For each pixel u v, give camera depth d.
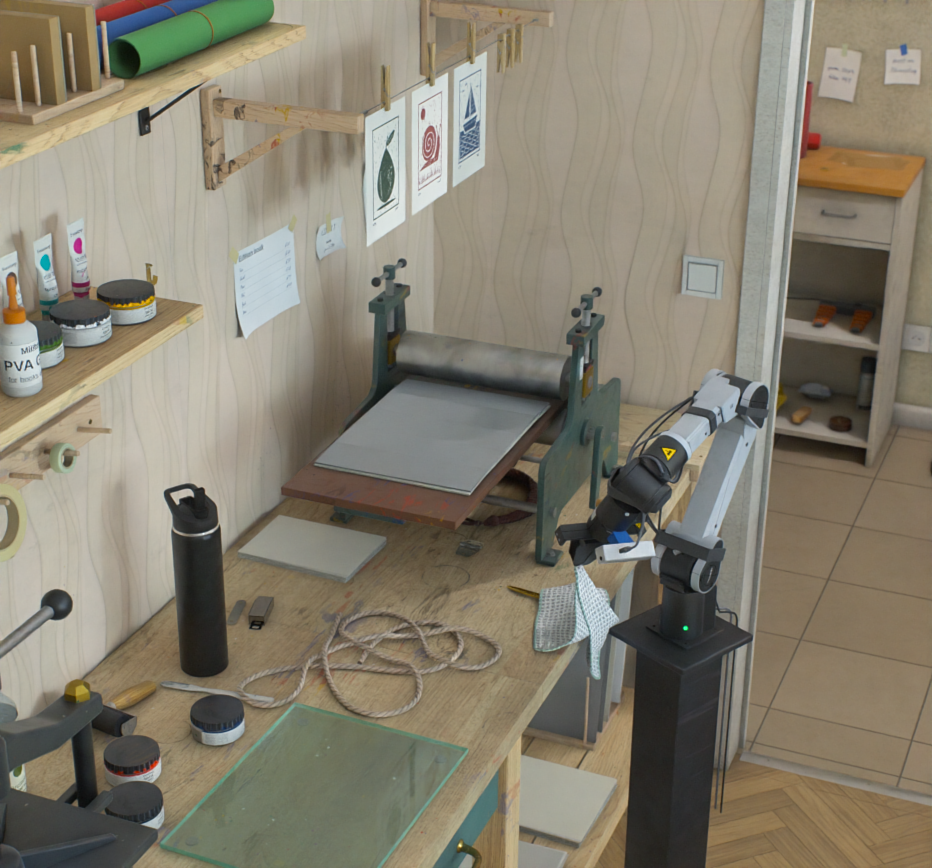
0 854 2.020
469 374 3.082
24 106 2.023
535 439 2.964
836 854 3.632
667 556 2.774
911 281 5.383
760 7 3.202
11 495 2.310
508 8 3.331
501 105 3.475
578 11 3.338
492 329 3.685
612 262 3.518
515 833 2.777
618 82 3.363
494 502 3.008
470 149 3.112
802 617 4.490
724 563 3.681
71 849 2.083
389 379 3.177
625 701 3.744
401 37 3.333
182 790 2.405
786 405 5.505
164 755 2.478
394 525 3.109
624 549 2.617
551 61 3.398
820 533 4.903
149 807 2.305
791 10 3.171
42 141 1.963
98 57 2.088
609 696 3.635
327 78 3.074
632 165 3.419
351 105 3.182
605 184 3.457
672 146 3.372
